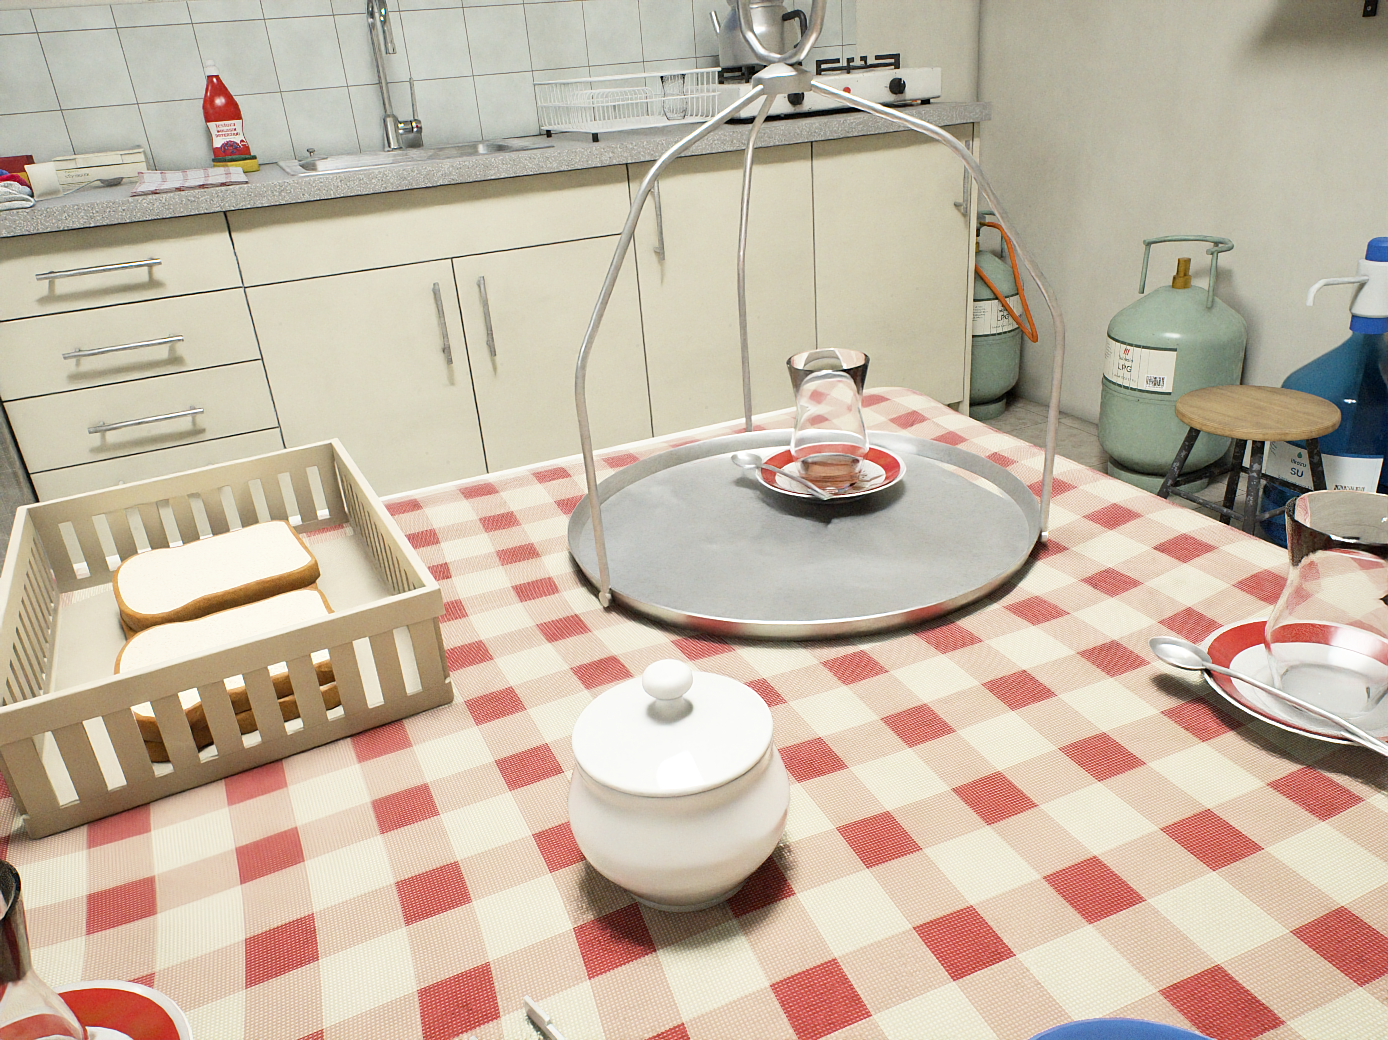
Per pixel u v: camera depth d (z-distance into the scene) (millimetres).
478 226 2079
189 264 1893
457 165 1984
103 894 429
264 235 1927
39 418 1883
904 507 719
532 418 2273
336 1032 358
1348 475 2000
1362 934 362
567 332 2235
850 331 2530
